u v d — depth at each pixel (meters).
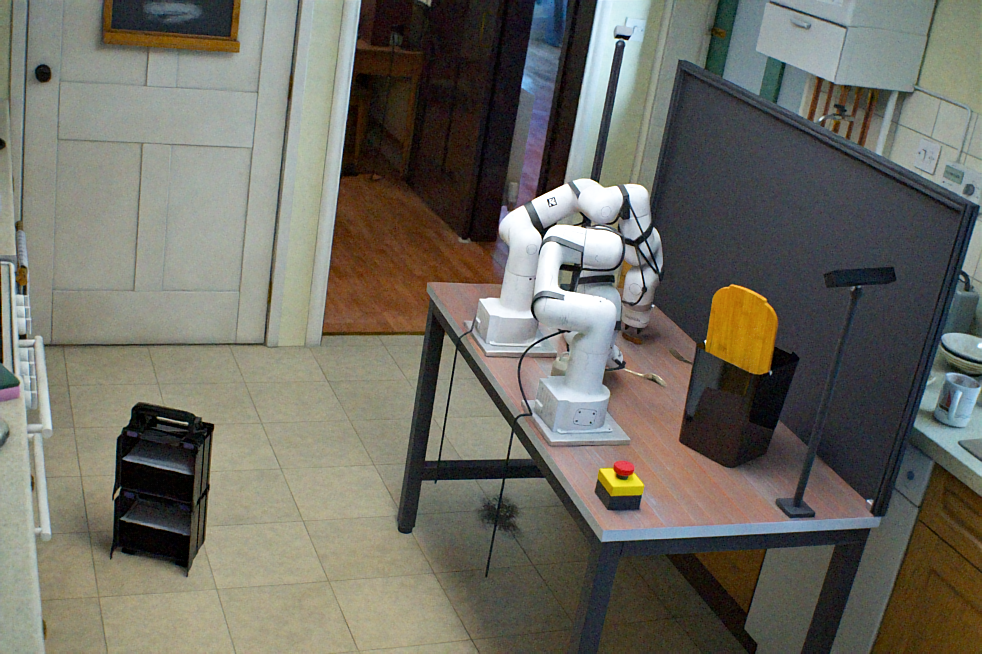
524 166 7.791
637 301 3.050
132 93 4.130
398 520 3.617
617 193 2.946
